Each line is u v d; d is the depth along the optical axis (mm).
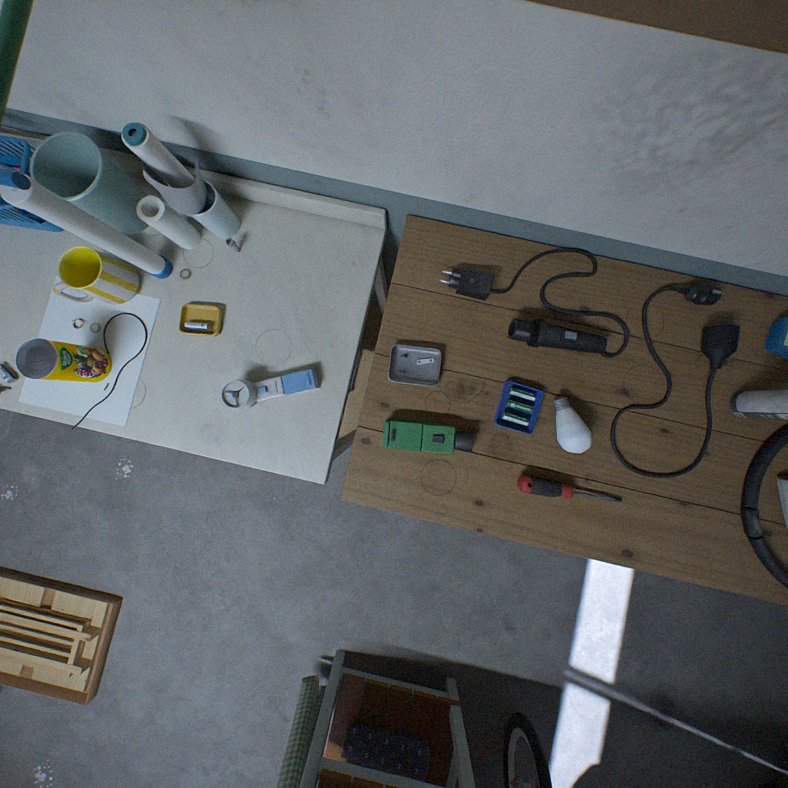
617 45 283
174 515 1453
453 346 585
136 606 1430
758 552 549
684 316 586
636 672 1401
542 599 1422
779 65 271
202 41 365
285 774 973
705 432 573
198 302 644
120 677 1412
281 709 1400
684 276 591
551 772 1378
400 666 1408
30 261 651
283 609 1425
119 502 1458
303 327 640
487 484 570
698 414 575
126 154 611
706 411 573
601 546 562
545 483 543
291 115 440
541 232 571
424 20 297
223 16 333
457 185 502
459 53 317
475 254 596
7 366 638
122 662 1415
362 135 447
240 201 656
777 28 233
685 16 237
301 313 642
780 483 558
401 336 587
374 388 582
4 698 1409
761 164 359
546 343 544
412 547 1438
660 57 284
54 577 1439
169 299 645
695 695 1394
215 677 1409
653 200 444
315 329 639
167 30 361
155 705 1404
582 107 342
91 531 1451
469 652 1410
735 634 1408
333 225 652
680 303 588
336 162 513
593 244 571
